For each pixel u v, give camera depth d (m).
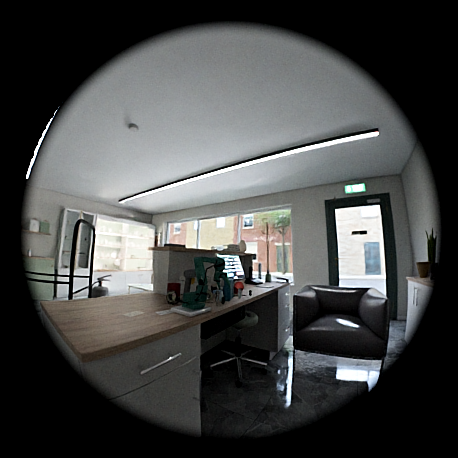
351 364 1.510
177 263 1.494
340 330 1.283
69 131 1.888
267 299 1.821
